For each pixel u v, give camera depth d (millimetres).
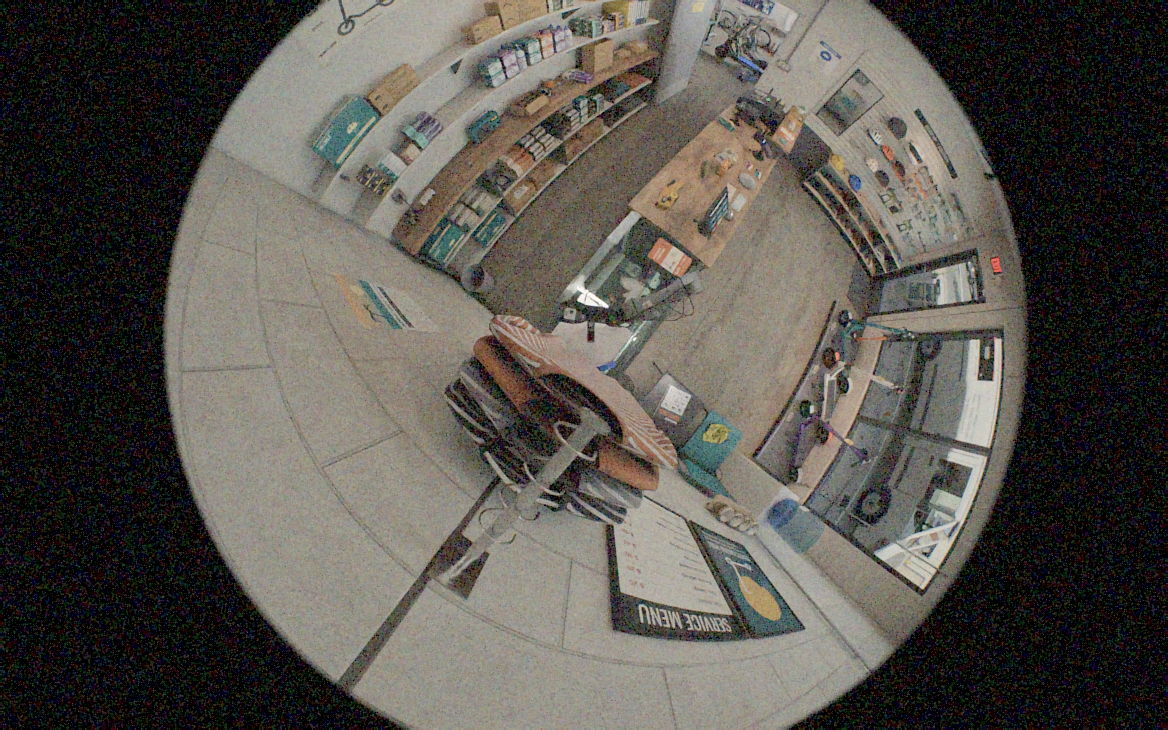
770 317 2197
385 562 134
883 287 1954
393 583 117
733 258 2210
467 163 1305
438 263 1678
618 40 1241
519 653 119
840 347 2092
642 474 387
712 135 1304
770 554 825
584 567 347
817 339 2194
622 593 309
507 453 405
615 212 2217
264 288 180
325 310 364
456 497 325
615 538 486
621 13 753
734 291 2202
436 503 282
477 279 2178
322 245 498
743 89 2290
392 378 444
